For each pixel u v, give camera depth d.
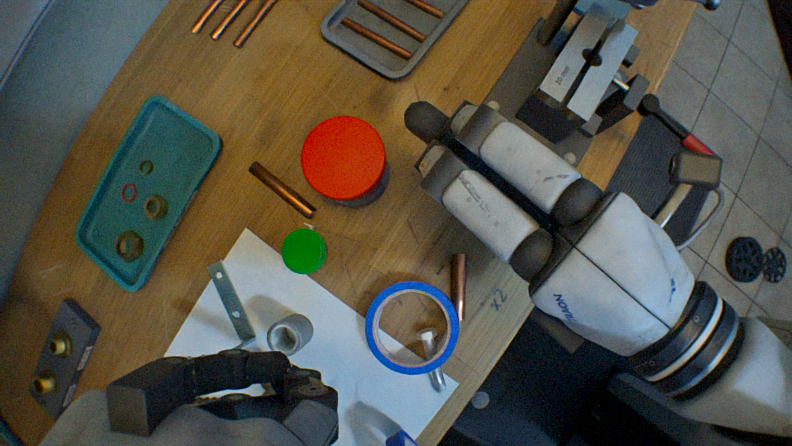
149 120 0.454
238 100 0.462
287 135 0.459
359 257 0.451
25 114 0.363
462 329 0.447
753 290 1.327
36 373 0.417
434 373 0.430
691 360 0.165
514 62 0.456
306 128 0.460
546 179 0.179
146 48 0.466
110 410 0.102
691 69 1.377
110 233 0.447
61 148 0.447
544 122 0.416
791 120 1.371
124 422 0.103
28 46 0.319
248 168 0.457
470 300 0.449
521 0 0.471
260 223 0.453
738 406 0.149
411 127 0.272
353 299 0.449
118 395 0.103
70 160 0.457
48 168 0.441
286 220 0.453
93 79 0.438
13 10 0.253
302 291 0.447
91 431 0.101
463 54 0.466
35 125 0.386
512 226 0.185
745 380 0.151
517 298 0.450
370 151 0.361
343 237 0.453
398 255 0.452
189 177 0.452
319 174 0.359
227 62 0.465
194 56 0.465
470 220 0.196
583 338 0.205
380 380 0.442
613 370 1.041
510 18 0.470
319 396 0.206
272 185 0.440
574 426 1.031
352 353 0.443
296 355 0.443
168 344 0.444
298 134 0.459
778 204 1.348
